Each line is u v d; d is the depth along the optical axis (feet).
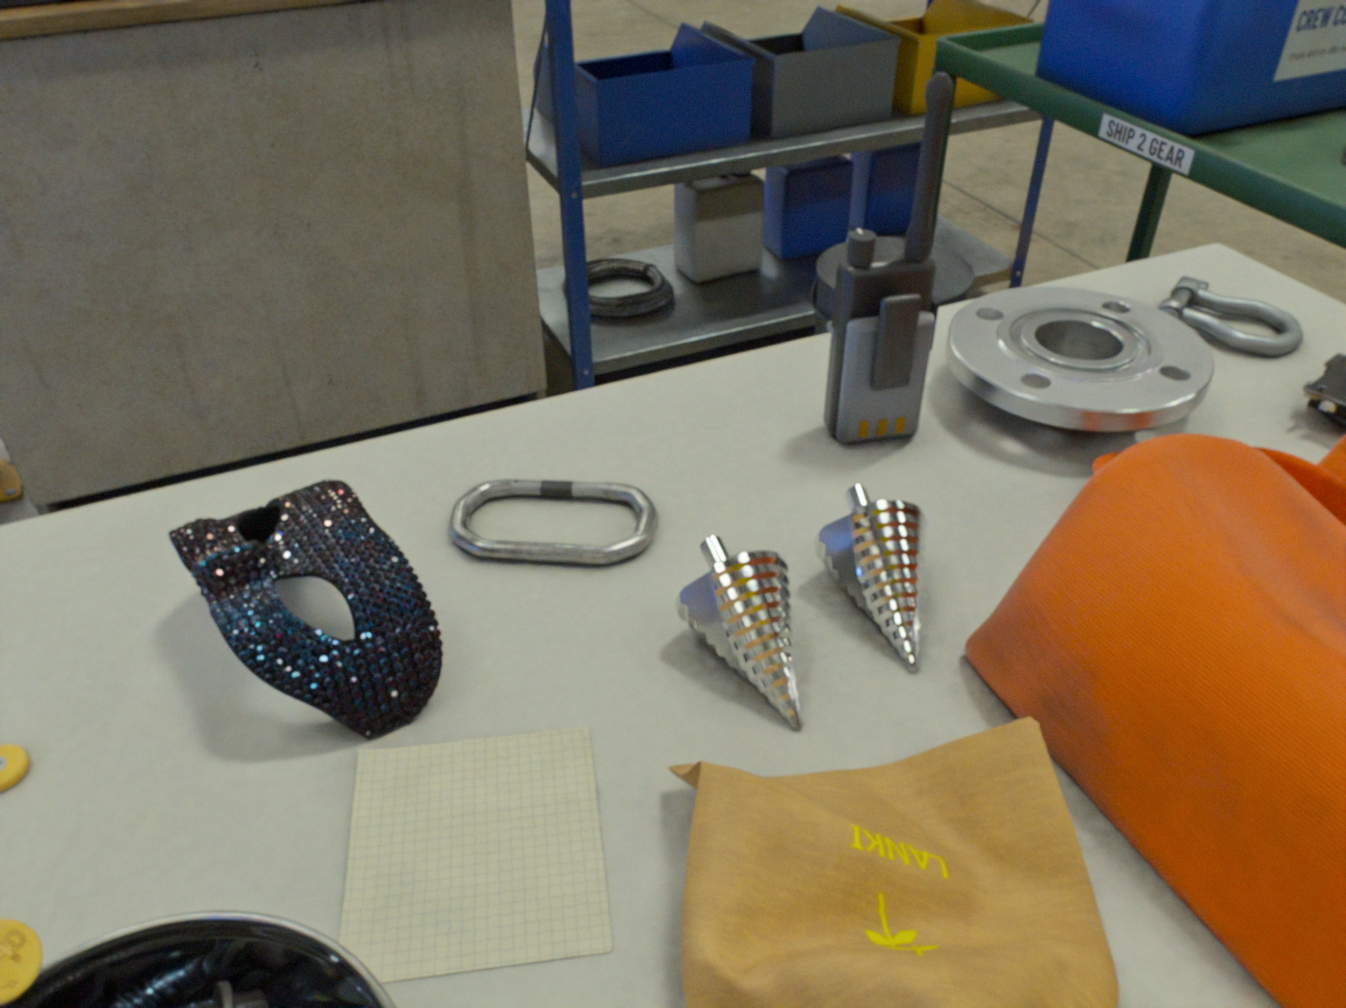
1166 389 2.160
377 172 6.402
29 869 1.479
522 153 6.692
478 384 7.488
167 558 1.999
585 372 7.771
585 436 2.302
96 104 5.627
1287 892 1.273
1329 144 4.661
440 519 2.082
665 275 8.608
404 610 1.660
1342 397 2.214
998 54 5.805
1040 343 2.399
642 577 1.941
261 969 1.227
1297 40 4.642
